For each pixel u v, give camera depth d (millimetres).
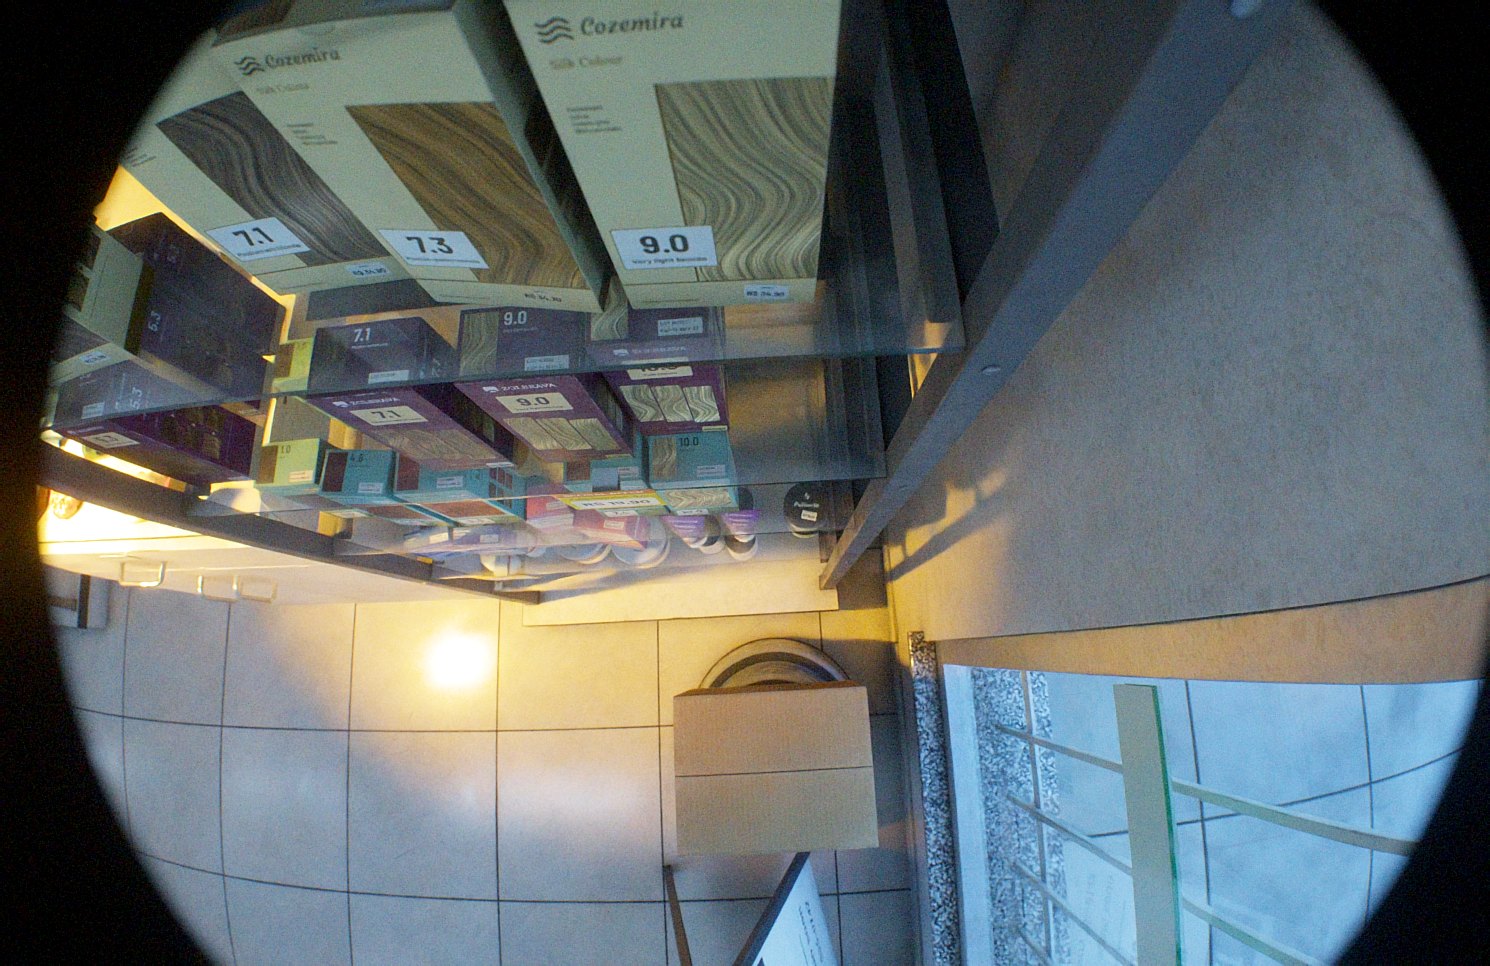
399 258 276
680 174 222
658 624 1583
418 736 1521
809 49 173
